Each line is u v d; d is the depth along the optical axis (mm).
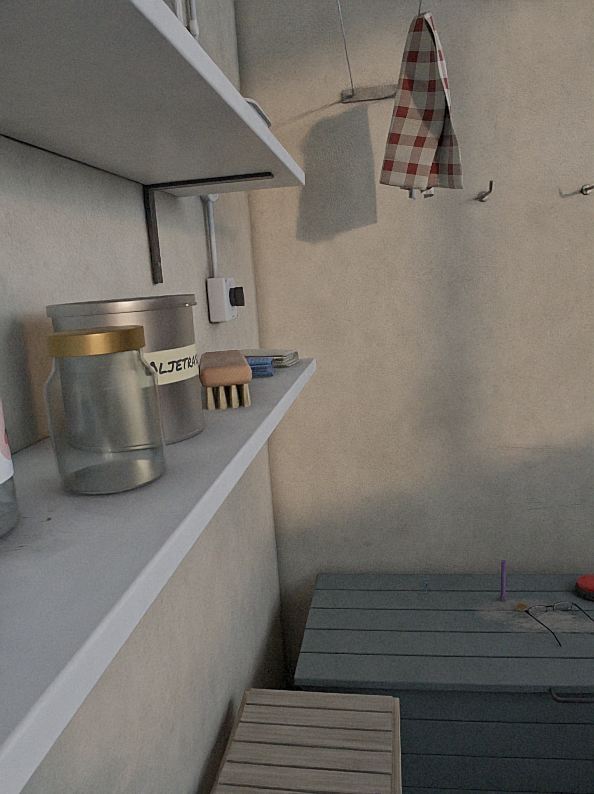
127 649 785
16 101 457
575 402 1591
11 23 323
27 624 261
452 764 1324
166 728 904
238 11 1511
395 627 1466
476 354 1605
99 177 754
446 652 1353
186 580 1023
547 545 1686
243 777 1005
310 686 1329
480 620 1467
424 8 1444
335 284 1623
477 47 1445
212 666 1146
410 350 1630
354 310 1630
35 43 353
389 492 1725
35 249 609
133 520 373
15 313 572
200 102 502
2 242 555
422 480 1702
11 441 560
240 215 1508
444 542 1732
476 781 1324
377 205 1563
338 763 1022
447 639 1401
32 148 606
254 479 1562
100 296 749
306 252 1617
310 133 1550
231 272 1401
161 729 884
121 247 813
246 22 1514
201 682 1077
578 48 1410
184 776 969
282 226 1612
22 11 310
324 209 1586
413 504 1721
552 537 1679
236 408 685
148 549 330
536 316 1560
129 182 845
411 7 1448
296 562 1818
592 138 1448
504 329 1580
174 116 538
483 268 1555
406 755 1337
